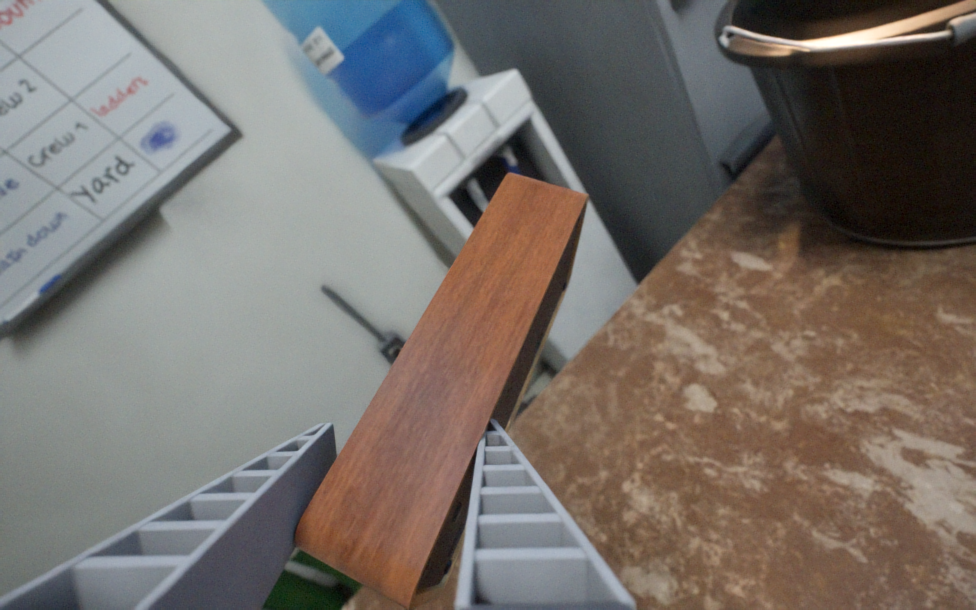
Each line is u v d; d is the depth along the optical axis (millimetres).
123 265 980
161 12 882
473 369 130
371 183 1179
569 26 823
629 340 585
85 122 870
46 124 845
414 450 118
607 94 888
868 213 438
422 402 125
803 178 486
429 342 135
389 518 109
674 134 832
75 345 984
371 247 1233
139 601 77
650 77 770
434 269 1347
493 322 139
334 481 114
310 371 1260
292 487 111
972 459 327
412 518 109
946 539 308
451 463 116
